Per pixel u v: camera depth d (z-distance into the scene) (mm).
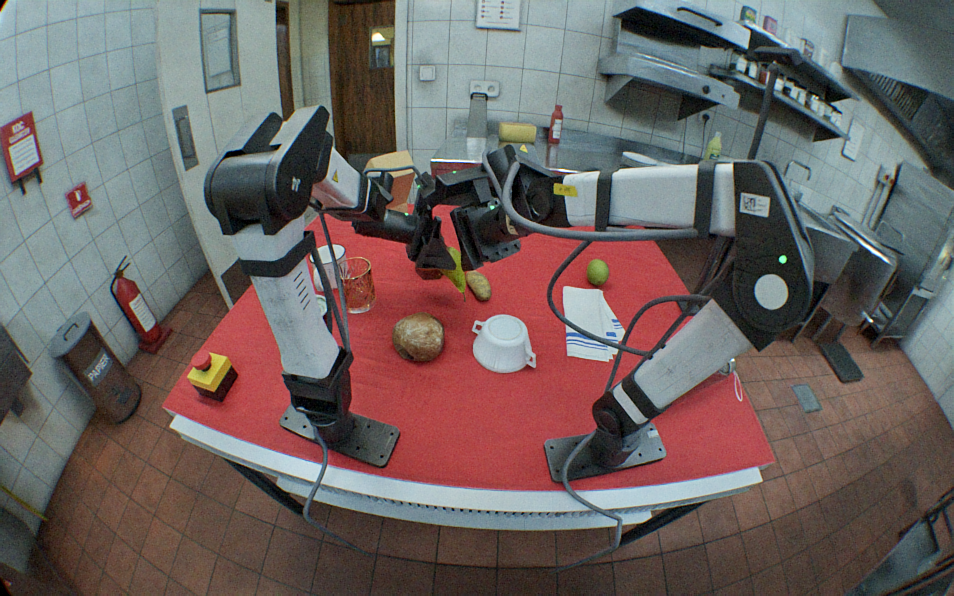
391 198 533
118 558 428
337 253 750
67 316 733
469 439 468
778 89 1143
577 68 1445
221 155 221
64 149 565
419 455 439
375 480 402
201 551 641
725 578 702
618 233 232
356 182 418
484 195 494
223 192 214
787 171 1610
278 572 690
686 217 236
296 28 2286
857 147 1315
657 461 439
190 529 688
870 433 1043
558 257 902
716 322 236
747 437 458
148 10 716
